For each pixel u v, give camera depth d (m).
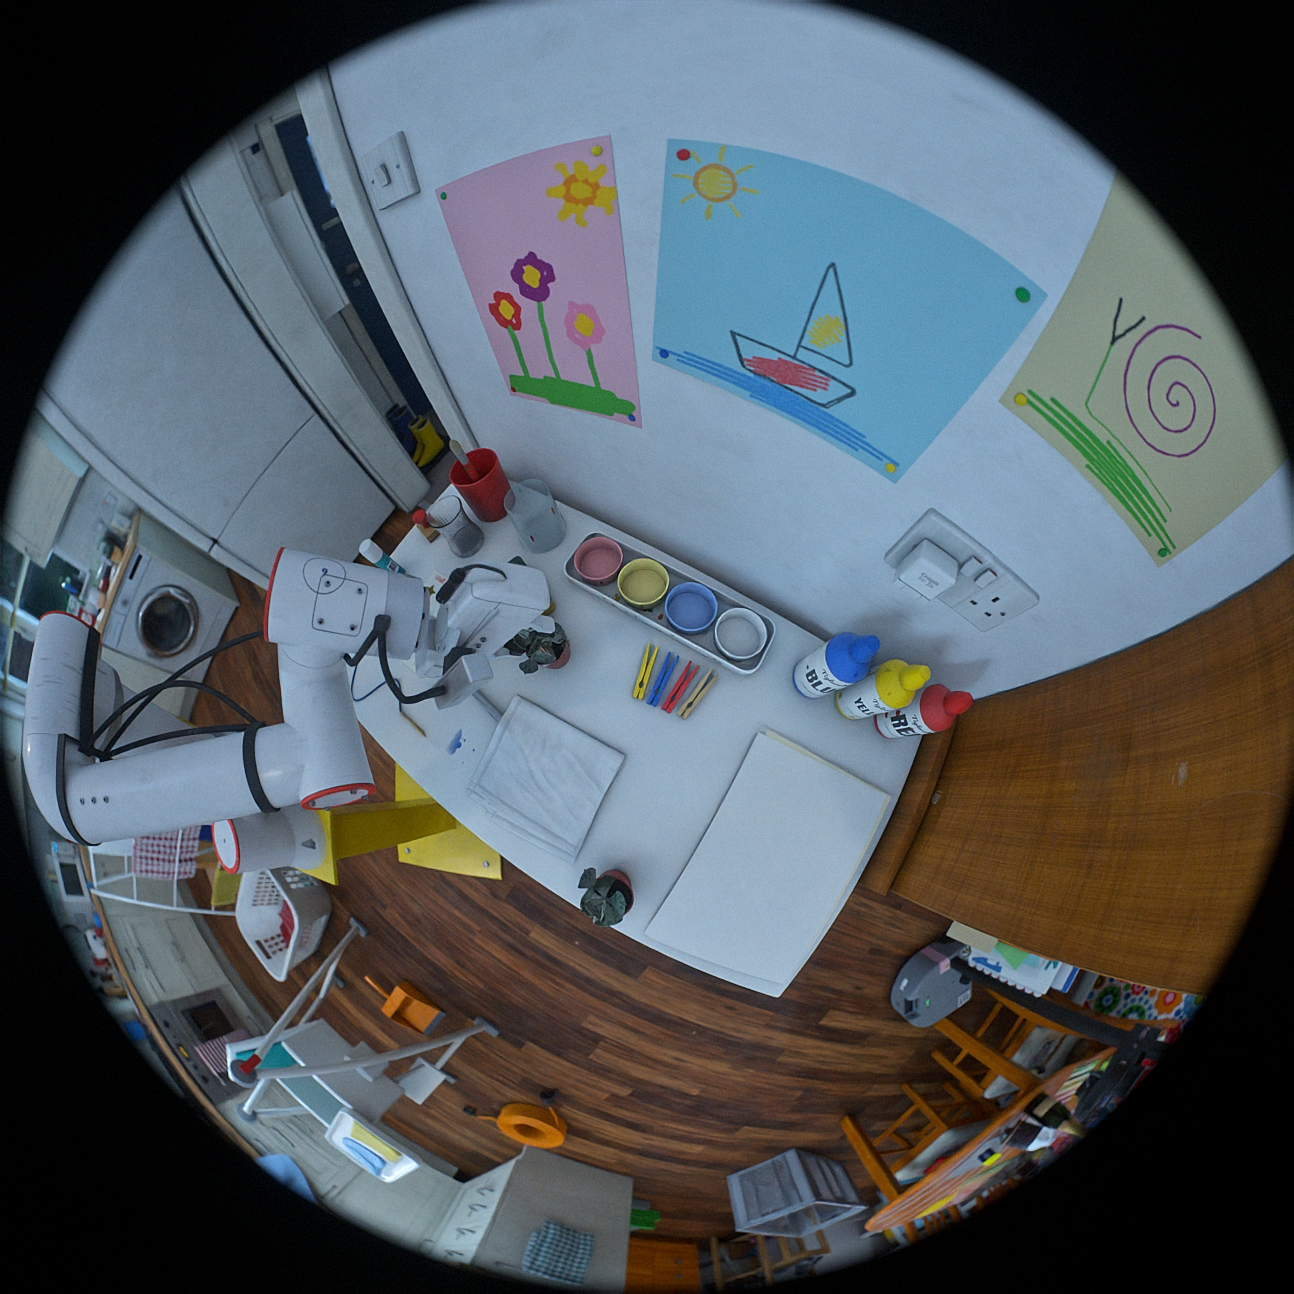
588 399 0.356
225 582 1.324
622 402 0.339
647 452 0.395
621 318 0.242
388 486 1.275
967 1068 0.496
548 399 0.384
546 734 0.453
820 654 0.388
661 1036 0.797
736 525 0.427
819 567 0.403
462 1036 0.660
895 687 0.340
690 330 0.228
